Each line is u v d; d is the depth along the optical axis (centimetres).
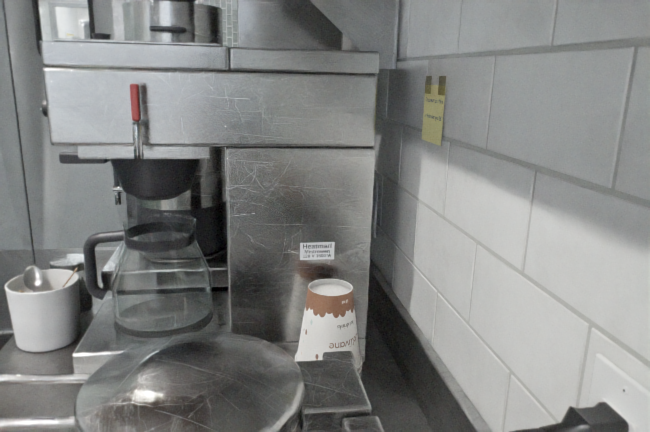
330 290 73.2
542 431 35.3
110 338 80.3
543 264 46.7
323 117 72.5
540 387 47.5
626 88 36.5
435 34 71.5
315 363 56.6
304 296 78.8
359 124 73.5
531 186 48.5
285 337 80.0
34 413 71.3
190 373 49.2
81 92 67.2
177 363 50.8
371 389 78.6
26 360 84.1
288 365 53.6
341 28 87.2
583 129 41.0
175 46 67.5
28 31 243.4
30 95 250.2
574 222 42.3
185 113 69.7
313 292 70.4
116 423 43.9
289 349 80.6
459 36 64.1
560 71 43.8
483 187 58.0
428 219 75.2
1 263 267.6
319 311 70.0
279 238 76.0
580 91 41.3
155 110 69.1
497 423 55.6
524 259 50.1
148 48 67.1
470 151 61.2
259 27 99.5
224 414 44.8
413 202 81.7
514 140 51.3
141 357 52.5
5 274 269.3
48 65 66.0
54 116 67.4
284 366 53.2
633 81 35.7
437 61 70.9
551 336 45.7
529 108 48.6
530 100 48.4
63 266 95.9
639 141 35.3
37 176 259.8
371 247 108.6
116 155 71.0
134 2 101.5
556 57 44.3
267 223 75.1
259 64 69.5
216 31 107.8
